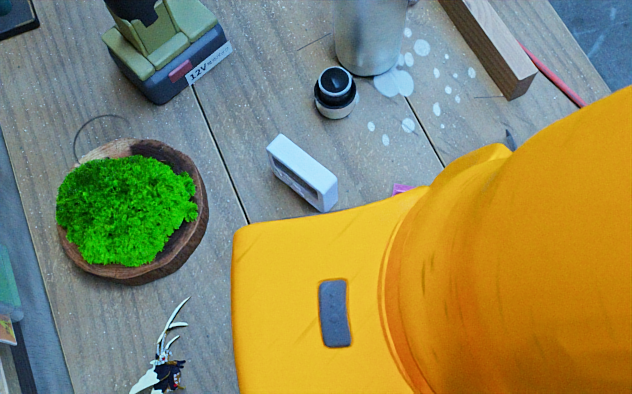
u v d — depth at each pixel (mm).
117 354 555
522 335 121
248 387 188
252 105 637
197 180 572
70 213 542
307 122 627
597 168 106
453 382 163
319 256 194
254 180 608
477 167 185
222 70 653
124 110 641
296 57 654
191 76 631
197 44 607
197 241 576
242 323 191
